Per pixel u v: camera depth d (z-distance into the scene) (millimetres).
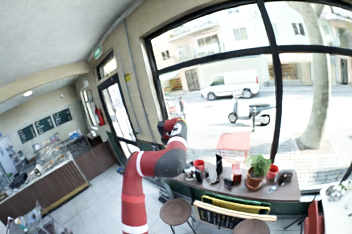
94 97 2428
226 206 1019
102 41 1472
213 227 1109
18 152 1400
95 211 1488
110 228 1180
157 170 378
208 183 907
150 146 1678
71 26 801
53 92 2873
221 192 781
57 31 714
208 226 1145
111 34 1344
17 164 1774
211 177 964
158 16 887
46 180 1283
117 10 944
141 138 1741
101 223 1247
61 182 1578
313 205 352
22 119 1796
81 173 2190
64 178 1665
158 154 413
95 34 1262
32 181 974
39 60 939
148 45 1169
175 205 1002
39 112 2416
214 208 1013
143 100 1401
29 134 2010
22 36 327
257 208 800
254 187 702
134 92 1449
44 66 1196
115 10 929
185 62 1022
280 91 662
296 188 494
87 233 971
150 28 985
